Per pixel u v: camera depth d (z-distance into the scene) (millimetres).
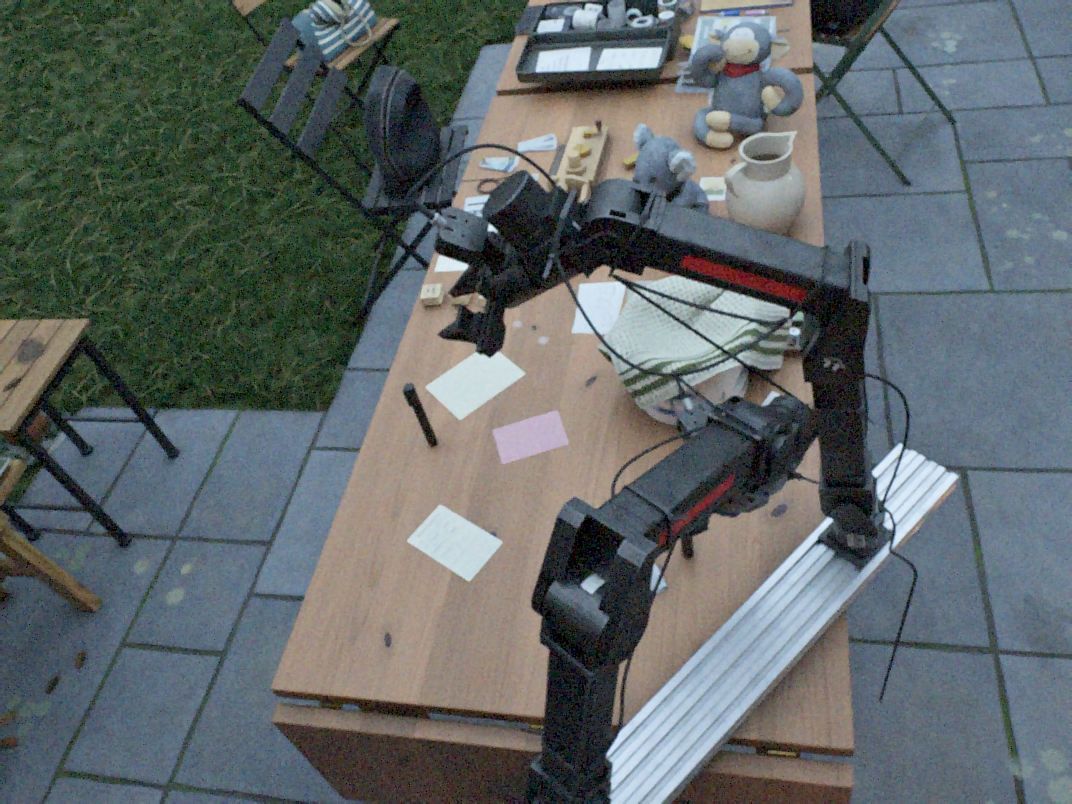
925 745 1678
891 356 2330
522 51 2077
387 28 3170
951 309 2403
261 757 1895
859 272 809
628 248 819
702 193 1637
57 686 2103
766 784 1038
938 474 1181
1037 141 2816
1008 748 1651
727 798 1094
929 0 3518
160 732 1975
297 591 2162
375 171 2541
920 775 1645
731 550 1194
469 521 1302
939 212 2672
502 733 1113
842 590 1101
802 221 1621
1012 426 2120
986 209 2645
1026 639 1778
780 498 1235
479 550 1264
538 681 1118
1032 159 2768
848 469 997
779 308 1348
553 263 860
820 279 802
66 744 1997
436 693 1131
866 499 1023
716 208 1691
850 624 1863
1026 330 2309
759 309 1305
